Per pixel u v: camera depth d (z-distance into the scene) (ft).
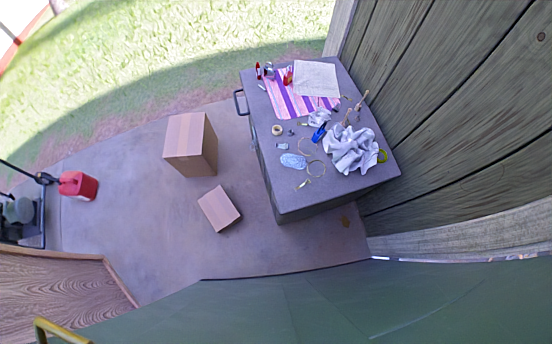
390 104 2.153
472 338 0.405
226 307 1.562
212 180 3.838
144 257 3.262
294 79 2.499
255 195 3.776
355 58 2.497
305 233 3.575
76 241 3.187
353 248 3.501
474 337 0.402
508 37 0.606
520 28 0.485
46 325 0.315
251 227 3.576
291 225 3.616
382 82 2.158
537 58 0.462
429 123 1.666
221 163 3.961
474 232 1.270
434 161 1.722
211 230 3.523
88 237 3.259
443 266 1.548
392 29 1.668
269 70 2.340
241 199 3.740
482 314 0.514
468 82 1.105
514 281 0.576
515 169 0.862
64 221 3.298
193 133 3.064
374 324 0.878
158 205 3.619
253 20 5.548
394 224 2.646
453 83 1.253
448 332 0.539
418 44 1.447
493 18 0.643
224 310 1.476
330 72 2.588
